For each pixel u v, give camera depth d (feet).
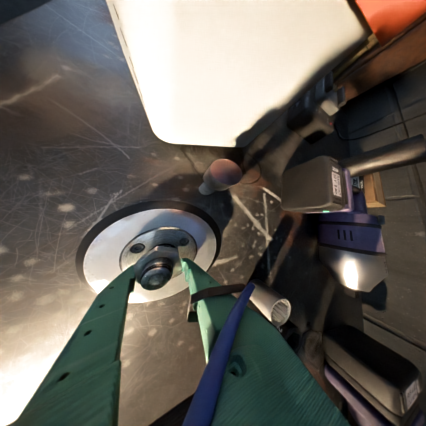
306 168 0.571
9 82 0.301
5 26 0.316
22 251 0.264
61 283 0.280
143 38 0.176
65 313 0.275
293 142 0.844
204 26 0.168
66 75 0.354
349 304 0.789
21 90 0.308
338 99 0.794
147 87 0.250
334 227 0.628
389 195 0.959
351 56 1.866
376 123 1.227
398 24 0.192
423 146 0.432
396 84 1.208
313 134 0.855
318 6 0.171
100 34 0.415
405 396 0.424
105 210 0.338
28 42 0.330
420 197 0.837
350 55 1.892
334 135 1.214
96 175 0.343
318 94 0.750
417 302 0.701
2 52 0.305
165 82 0.231
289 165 0.772
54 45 0.354
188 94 0.262
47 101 0.325
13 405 0.229
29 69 0.321
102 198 0.340
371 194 0.828
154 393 0.315
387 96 1.238
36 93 0.318
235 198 0.539
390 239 0.872
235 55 0.209
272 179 0.675
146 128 0.426
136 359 0.312
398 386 0.425
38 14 0.350
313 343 0.590
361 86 1.314
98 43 0.407
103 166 0.353
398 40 1.056
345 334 0.634
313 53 0.230
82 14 0.401
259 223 0.574
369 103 1.363
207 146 0.525
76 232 0.305
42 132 0.311
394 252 0.836
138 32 0.172
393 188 0.955
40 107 0.317
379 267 0.508
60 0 0.381
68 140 0.330
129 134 0.399
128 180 0.374
